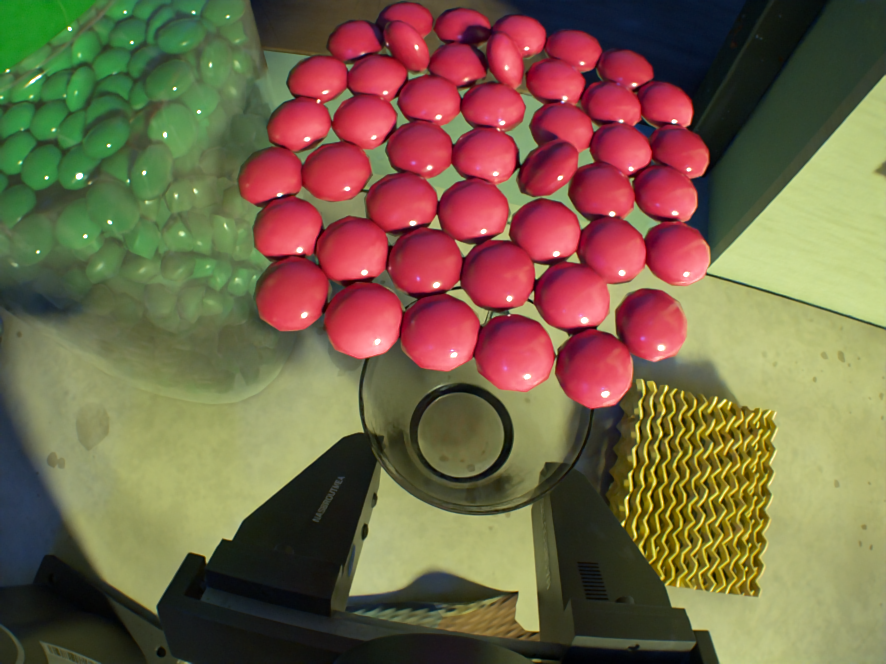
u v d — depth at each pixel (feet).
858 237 0.772
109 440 0.839
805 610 0.758
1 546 0.755
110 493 0.806
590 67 0.499
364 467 0.612
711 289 0.977
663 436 0.856
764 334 0.946
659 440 0.801
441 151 0.441
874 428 0.879
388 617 0.750
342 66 0.479
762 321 0.956
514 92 0.469
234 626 0.391
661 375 0.911
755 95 0.838
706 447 0.793
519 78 0.482
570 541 0.540
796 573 0.783
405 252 0.402
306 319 0.388
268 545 0.483
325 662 0.395
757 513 0.756
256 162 0.428
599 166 0.440
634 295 0.400
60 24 0.311
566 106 0.463
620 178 0.435
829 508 0.824
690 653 0.427
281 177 0.425
